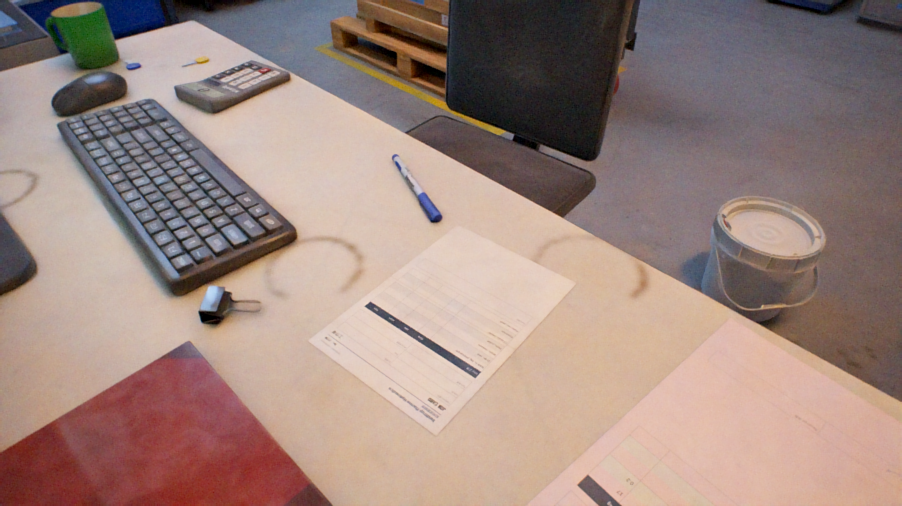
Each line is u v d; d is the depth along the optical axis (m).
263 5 3.601
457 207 0.639
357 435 0.420
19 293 0.540
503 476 0.394
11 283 0.539
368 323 0.505
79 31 0.916
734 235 1.367
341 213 0.633
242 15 3.455
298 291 0.538
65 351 0.484
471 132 1.328
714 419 0.425
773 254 1.312
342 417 0.432
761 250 1.322
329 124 0.794
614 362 0.469
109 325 0.507
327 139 0.762
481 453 0.407
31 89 0.905
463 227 0.610
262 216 0.601
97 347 0.487
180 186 0.640
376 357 0.475
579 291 0.533
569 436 0.417
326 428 0.425
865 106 2.427
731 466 0.396
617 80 2.371
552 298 0.526
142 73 0.945
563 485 0.387
